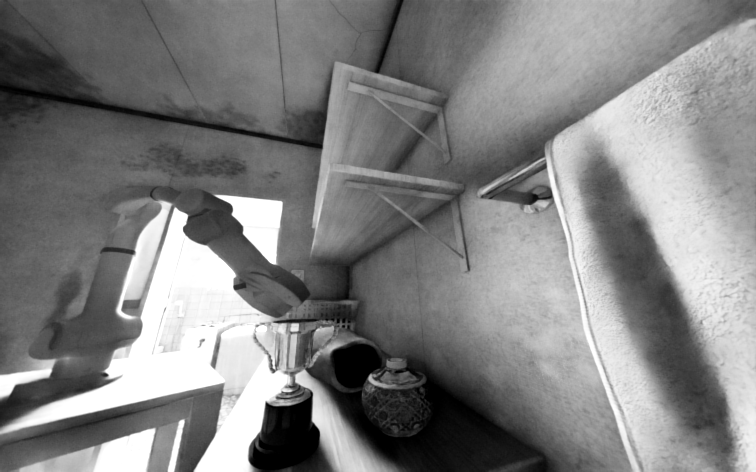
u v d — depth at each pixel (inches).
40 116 44.53
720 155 3.69
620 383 4.68
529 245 10.65
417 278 20.87
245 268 15.46
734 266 3.42
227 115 51.72
